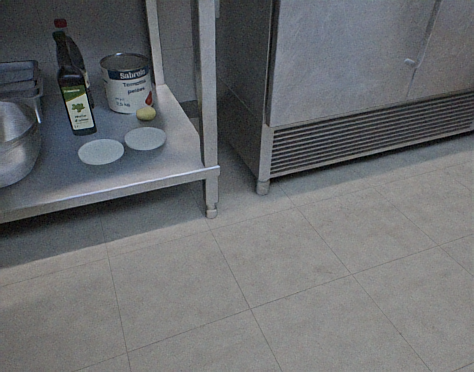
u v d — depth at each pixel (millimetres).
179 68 1571
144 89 1281
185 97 1656
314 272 1047
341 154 1269
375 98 1127
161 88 1471
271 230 1170
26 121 1054
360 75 1055
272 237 1147
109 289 992
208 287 1001
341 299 983
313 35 927
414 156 1506
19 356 853
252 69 1051
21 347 868
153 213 1220
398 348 884
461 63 1177
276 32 893
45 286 996
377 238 1154
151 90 1327
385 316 948
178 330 905
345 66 1017
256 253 1096
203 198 1178
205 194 1141
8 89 1134
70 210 1223
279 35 893
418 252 1115
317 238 1148
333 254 1100
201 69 896
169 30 1469
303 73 980
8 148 899
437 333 916
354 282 1025
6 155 902
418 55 1039
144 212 1223
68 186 994
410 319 943
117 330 903
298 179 1377
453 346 892
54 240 1122
